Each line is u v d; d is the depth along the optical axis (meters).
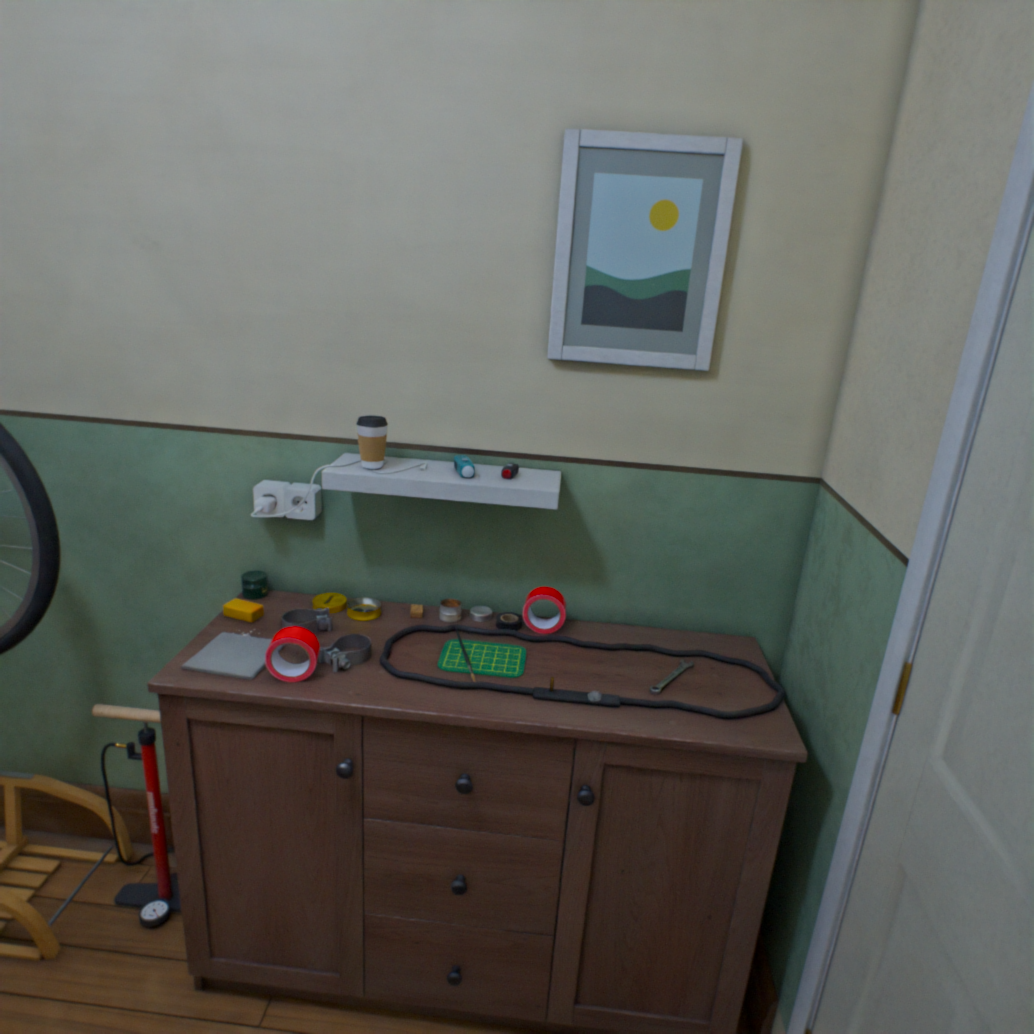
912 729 1.135
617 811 1.447
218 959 1.668
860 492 1.415
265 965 1.661
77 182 1.575
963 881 0.967
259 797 1.514
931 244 1.215
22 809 2.129
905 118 1.361
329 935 1.620
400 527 1.766
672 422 1.629
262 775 1.495
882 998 1.162
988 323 1.001
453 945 1.587
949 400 1.112
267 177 1.538
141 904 1.925
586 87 1.434
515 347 1.606
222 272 1.609
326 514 1.772
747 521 1.686
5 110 1.541
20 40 1.495
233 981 1.726
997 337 0.996
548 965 1.582
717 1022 1.593
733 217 1.486
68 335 1.685
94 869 1.971
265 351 1.657
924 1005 1.041
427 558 1.786
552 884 1.510
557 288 1.534
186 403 1.713
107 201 1.582
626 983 1.590
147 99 1.510
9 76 1.519
